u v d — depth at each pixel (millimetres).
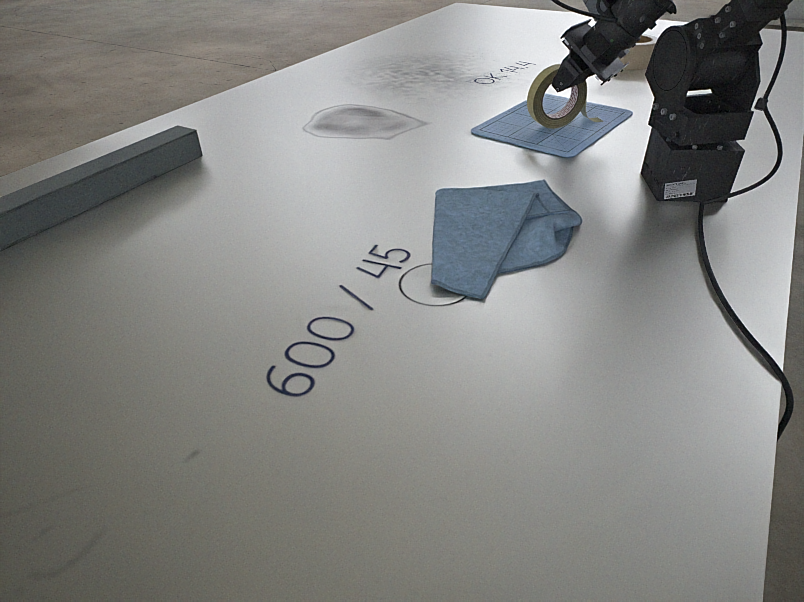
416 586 332
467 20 1567
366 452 409
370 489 384
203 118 975
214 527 364
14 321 537
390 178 772
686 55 631
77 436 425
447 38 1404
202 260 616
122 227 677
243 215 696
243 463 403
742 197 710
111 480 394
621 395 448
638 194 721
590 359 482
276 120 961
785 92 1029
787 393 451
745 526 358
